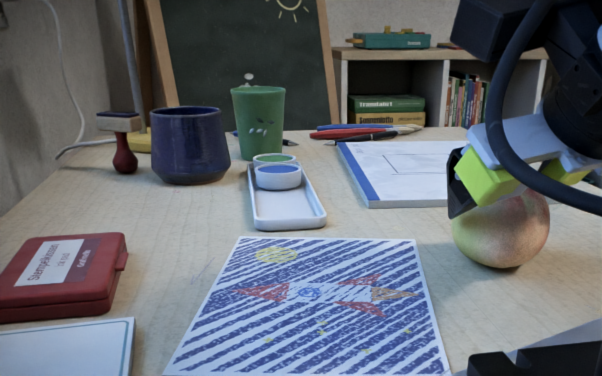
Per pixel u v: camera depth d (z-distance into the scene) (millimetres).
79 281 352
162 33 1532
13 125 967
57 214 534
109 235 428
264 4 1698
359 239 473
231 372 292
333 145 834
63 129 1248
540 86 2093
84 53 1476
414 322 341
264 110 705
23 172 997
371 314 351
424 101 2112
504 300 372
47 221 515
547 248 458
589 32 312
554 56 321
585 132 311
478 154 305
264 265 421
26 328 335
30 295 335
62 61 955
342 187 626
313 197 561
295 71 1796
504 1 295
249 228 500
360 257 437
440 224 512
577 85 293
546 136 320
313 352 310
